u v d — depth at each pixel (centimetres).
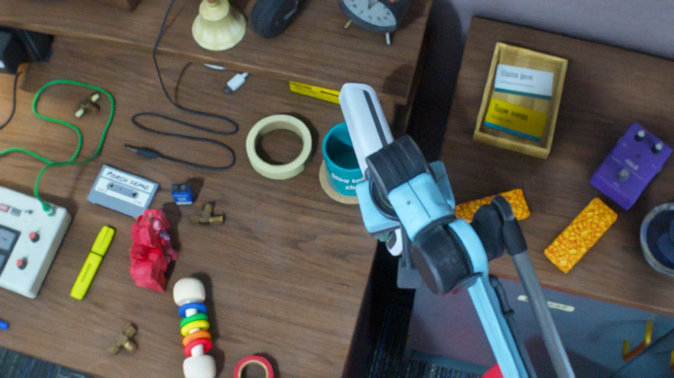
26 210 125.3
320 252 126.8
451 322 148.3
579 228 119.1
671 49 131.6
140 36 126.4
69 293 125.4
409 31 125.1
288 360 120.3
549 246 118.3
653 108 128.2
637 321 123.7
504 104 128.4
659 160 120.6
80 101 139.0
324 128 135.3
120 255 127.6
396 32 125.1
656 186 122.8
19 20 128.7
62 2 129.7
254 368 120.0
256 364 120.1
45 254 124.1
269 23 119.9
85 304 124.6
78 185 132.7
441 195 76.3
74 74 141.2
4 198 127.8
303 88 136.2
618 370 151.3
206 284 125.3
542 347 148.4
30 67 142.2
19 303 124.9
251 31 126.0
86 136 136.2
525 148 124.0
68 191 132.3
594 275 117.6
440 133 178.2
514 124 127.0
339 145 129.3
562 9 130.6
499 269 118.5
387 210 85.2
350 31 125.4
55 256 127.9
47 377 194.6
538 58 130.6
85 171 133.6
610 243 119.5
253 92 138.5
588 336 136.1
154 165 133.6
